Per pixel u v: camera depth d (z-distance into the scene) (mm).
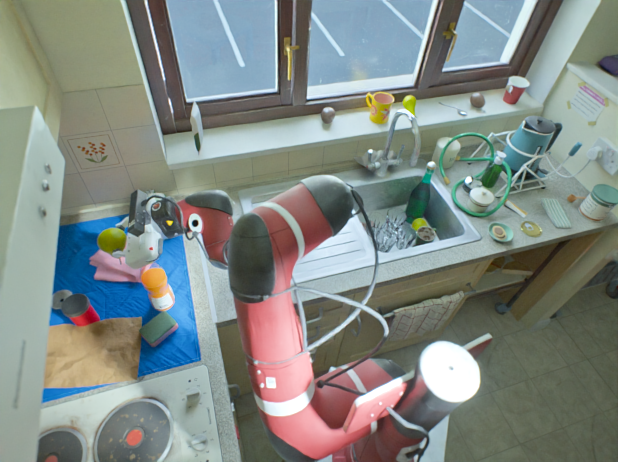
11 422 358
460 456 1854
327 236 629
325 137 1623
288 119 1689
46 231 523
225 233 961
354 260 1447
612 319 2365
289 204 583
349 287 1372
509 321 2320
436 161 1794
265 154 1572
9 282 405
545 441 1914
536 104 1868
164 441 1028
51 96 1069
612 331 2313
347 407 733
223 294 1329
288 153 1619
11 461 346
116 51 1150
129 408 1075
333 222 618
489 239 1545
